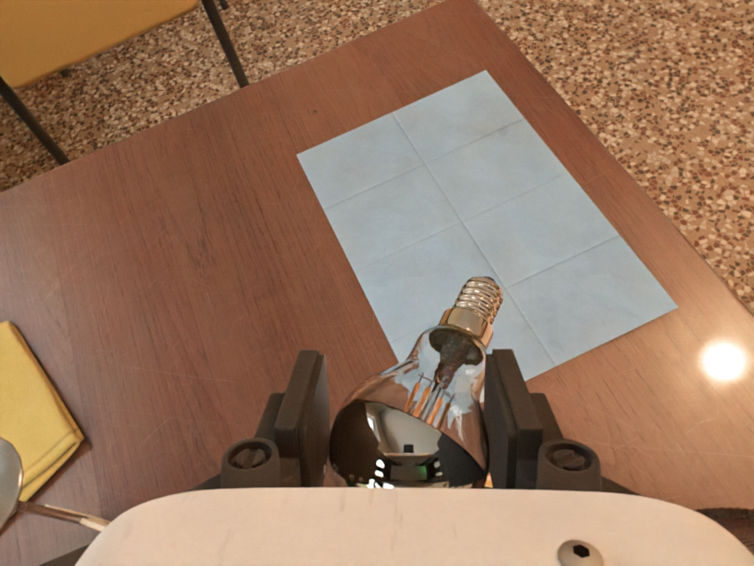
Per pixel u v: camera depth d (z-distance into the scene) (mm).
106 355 520
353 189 565
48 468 472
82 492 465
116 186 614
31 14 819
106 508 456
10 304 562
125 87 1829
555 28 1668
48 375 519
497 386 149
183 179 604
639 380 440
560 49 1627
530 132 564
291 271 532
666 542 84
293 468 133
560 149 550
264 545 86
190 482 455
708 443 413
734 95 1466
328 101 625
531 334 469
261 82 654
